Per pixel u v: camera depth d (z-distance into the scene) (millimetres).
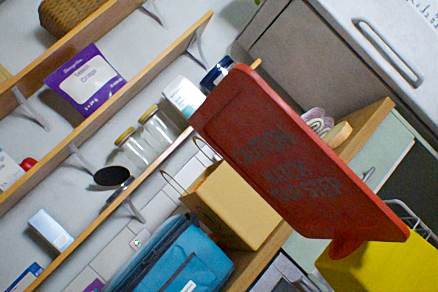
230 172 1333
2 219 1662
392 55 1494
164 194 1829
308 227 637
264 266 1273
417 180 1693
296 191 575
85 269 1697
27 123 1749
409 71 1500
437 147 1574
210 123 615
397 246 530
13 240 1659
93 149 1797
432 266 532
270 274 1299
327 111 1893
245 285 1248
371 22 1427
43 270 1535
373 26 1429
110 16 1769
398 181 1788
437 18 1574
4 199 1463
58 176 1743
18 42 1799
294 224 667
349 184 454
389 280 518
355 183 443
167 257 1247
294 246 1329
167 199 1828
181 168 1877
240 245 1394
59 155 1600
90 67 1680
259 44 1886
